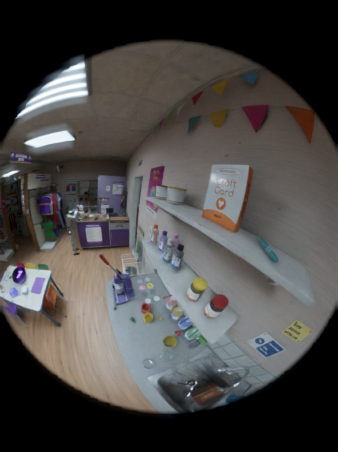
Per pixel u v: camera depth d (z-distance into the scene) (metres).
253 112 0.171
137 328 0.543
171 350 0.403
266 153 0.225
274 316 0.172
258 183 0.293
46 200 1.559
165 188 0.678
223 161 0.418
